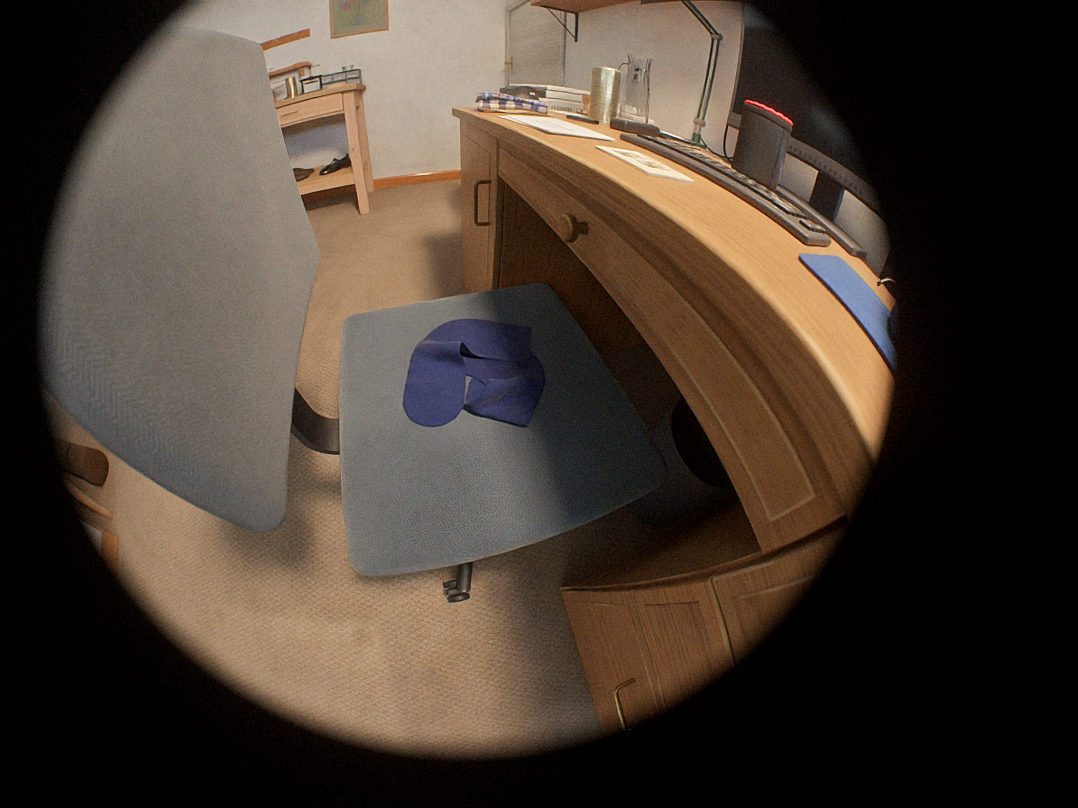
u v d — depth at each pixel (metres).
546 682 0.340
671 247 0.162
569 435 0.382
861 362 0.061
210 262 0.157
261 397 0.196
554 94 0.844
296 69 1.533
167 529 0.499
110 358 0.066
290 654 0.350
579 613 0.368
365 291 1.329
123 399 0.070
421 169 2.383
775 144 0.232
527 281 0.759
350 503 0.317
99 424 0.057
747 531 0.174
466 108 0.702
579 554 0.580
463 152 0.817
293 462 0.753
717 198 0.202
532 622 0.466
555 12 1.024
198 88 0.117
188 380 0.119
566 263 0.743
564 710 0.269
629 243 0.233
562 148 0.273
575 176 0.257
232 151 0.184
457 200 2.104
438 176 2.444
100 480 0.481
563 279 0.777
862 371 0.057
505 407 0.409
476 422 0.401
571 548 0.594
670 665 0.127
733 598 0.100
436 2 1.403
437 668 0.382
